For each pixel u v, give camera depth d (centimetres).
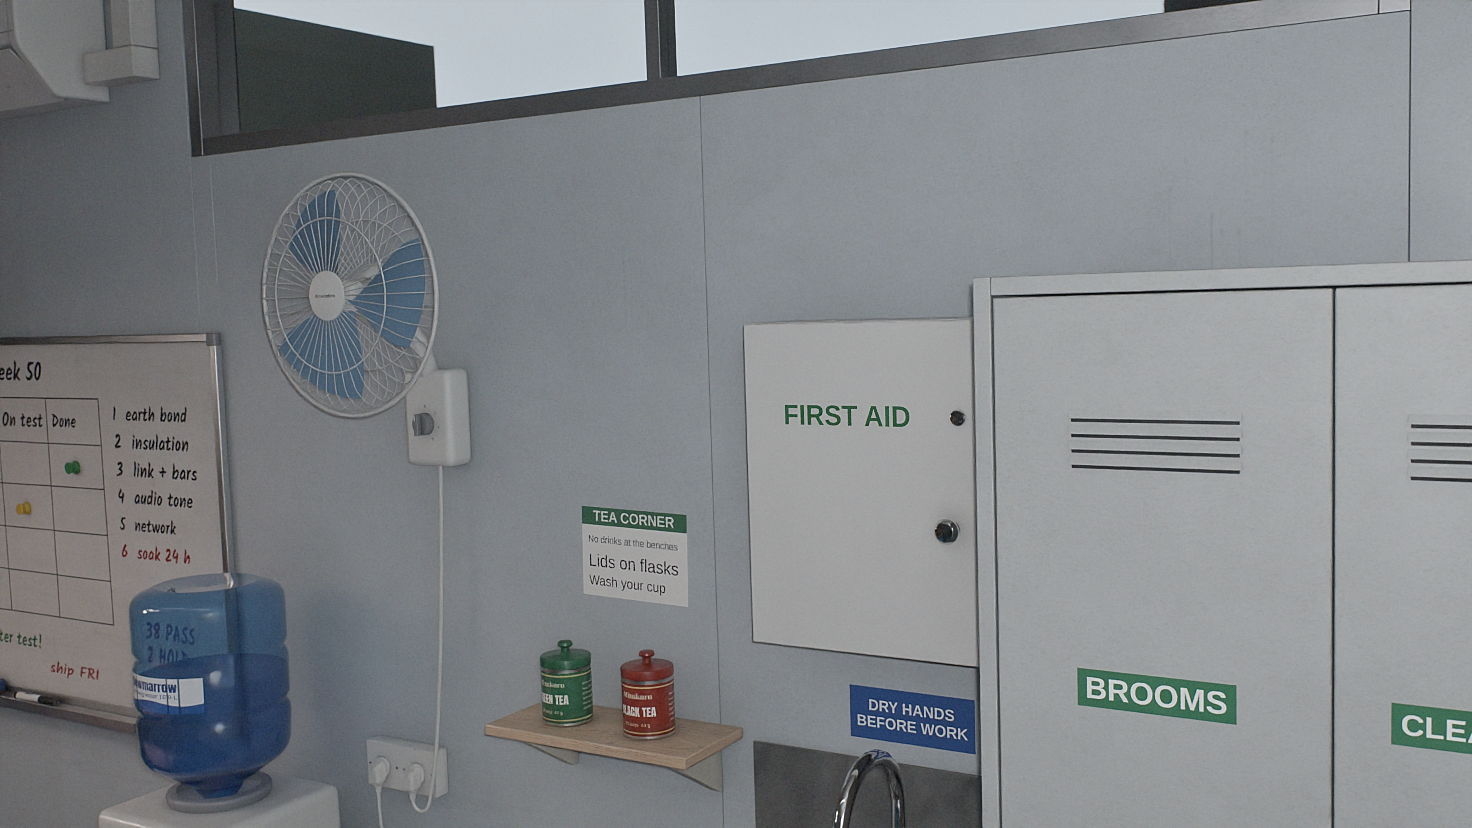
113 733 310.1
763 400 199.3
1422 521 129.3
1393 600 131.1
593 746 218.1
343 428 264.9
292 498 273.8
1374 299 129.8
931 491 187.1
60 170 302.9
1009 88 192.5
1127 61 184.0
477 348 246.0
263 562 279.8
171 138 283.3
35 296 311.4
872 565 192.6
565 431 237.5
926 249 200.8
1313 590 134.7
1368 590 132.2
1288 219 175.4
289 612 277.0
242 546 282.6
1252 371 135.9
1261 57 175.4
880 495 191.0
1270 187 176.2
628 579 232.9
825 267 209.4
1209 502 139.1
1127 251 186.1
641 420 229.2
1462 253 165.8
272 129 268.6
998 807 153.6
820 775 216.4
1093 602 146.1
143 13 279.6
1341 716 134.4
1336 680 134.4
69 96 283.9
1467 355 126.2
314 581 272.6
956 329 183.3
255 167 271.3
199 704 245.6
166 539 292.7
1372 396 130.6
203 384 282.5
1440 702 129.8
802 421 196.3
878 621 192.8
